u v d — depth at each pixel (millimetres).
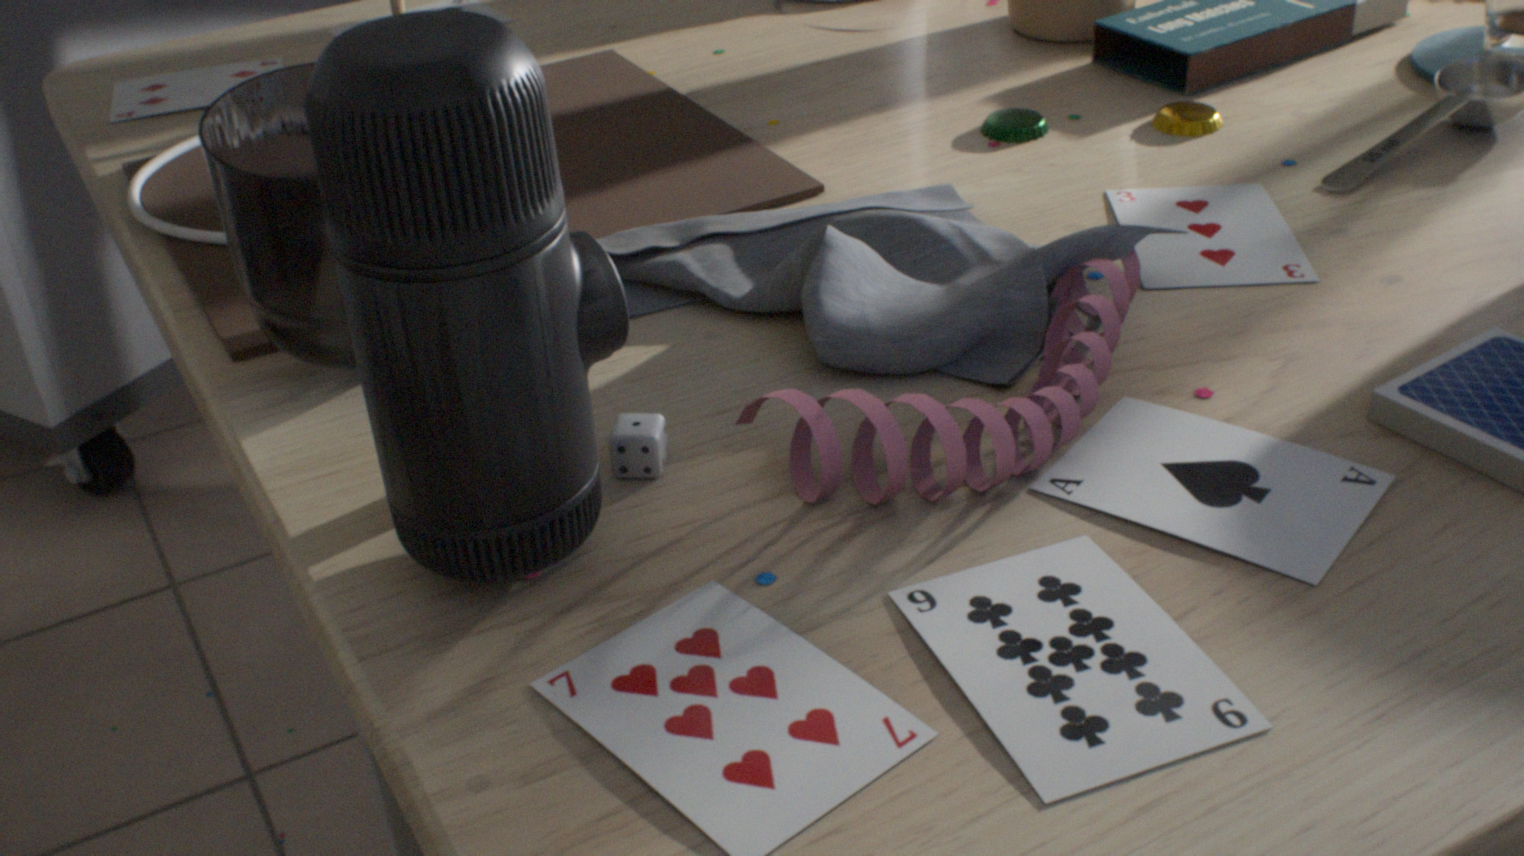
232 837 1405
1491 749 382
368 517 494
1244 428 502
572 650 434
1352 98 729
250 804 1438
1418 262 592
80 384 1775
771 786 385
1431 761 380
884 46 828
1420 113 710
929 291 583
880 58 813
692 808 380
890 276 587
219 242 659
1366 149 680
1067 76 775
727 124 739
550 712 413
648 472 499
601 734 403
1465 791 371
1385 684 403
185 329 608
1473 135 686
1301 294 577
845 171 695
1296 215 631
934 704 407
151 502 1863
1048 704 402
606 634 439
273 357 585
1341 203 638
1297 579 440
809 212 624
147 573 1744
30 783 1477
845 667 421
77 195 1714
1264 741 389
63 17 1649
